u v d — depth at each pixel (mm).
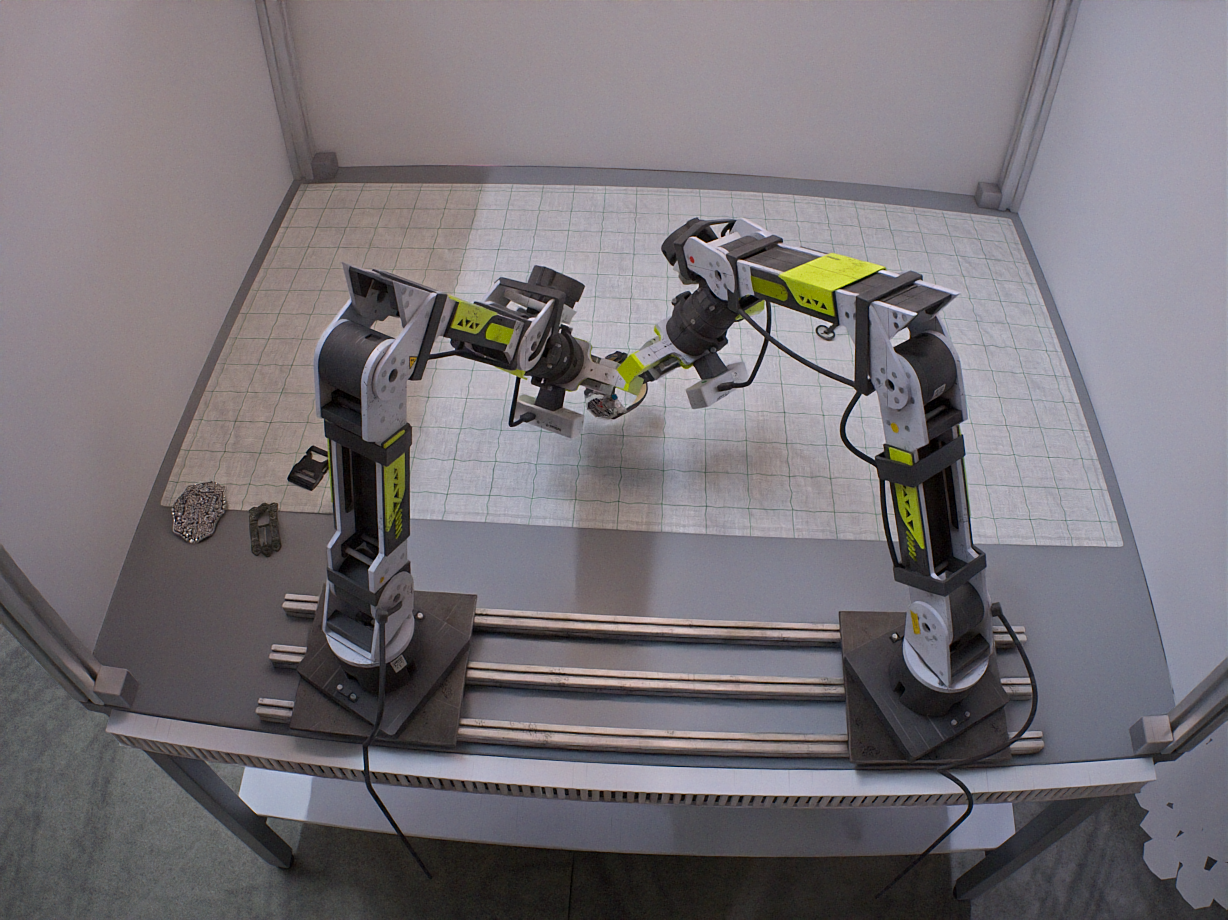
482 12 1420
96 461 1048
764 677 1025
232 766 1733
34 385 902
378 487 827
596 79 1515
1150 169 1106
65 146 904
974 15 1356
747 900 1597
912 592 911
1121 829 1645
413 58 1490
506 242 1519
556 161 1652
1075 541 1161
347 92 1542
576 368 1109
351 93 1544
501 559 1142
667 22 1424
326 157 1629
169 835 1630
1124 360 1210
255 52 1394
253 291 1448
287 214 1578
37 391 908
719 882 1620
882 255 1516
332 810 1463
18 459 878
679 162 1641
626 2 1399
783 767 980
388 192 1612
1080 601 1104
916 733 958
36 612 872
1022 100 1468
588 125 1589
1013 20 1351
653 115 1567
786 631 1065
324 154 1636
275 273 1476
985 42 1392
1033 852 1314
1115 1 1148
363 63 1496
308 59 1487
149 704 1003
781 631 1065
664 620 1069
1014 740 888
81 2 873
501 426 1272
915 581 885
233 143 1366
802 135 1578
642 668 1053
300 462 1222
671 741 977
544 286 1030
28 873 1543
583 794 985
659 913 1583
